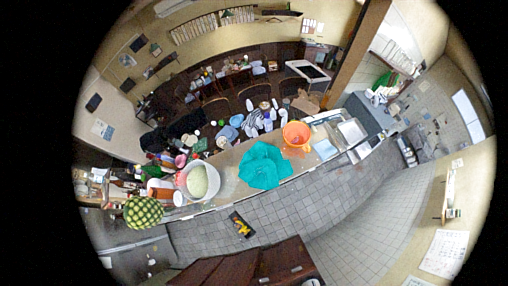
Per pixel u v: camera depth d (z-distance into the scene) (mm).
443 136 763
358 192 1610
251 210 1440
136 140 1071
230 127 822
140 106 1134
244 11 913
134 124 1008
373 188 1641
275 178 443
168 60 863
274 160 482
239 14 939
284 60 2526
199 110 907
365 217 1106
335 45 2308
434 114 887
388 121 584
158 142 789
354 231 981
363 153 930
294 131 526
